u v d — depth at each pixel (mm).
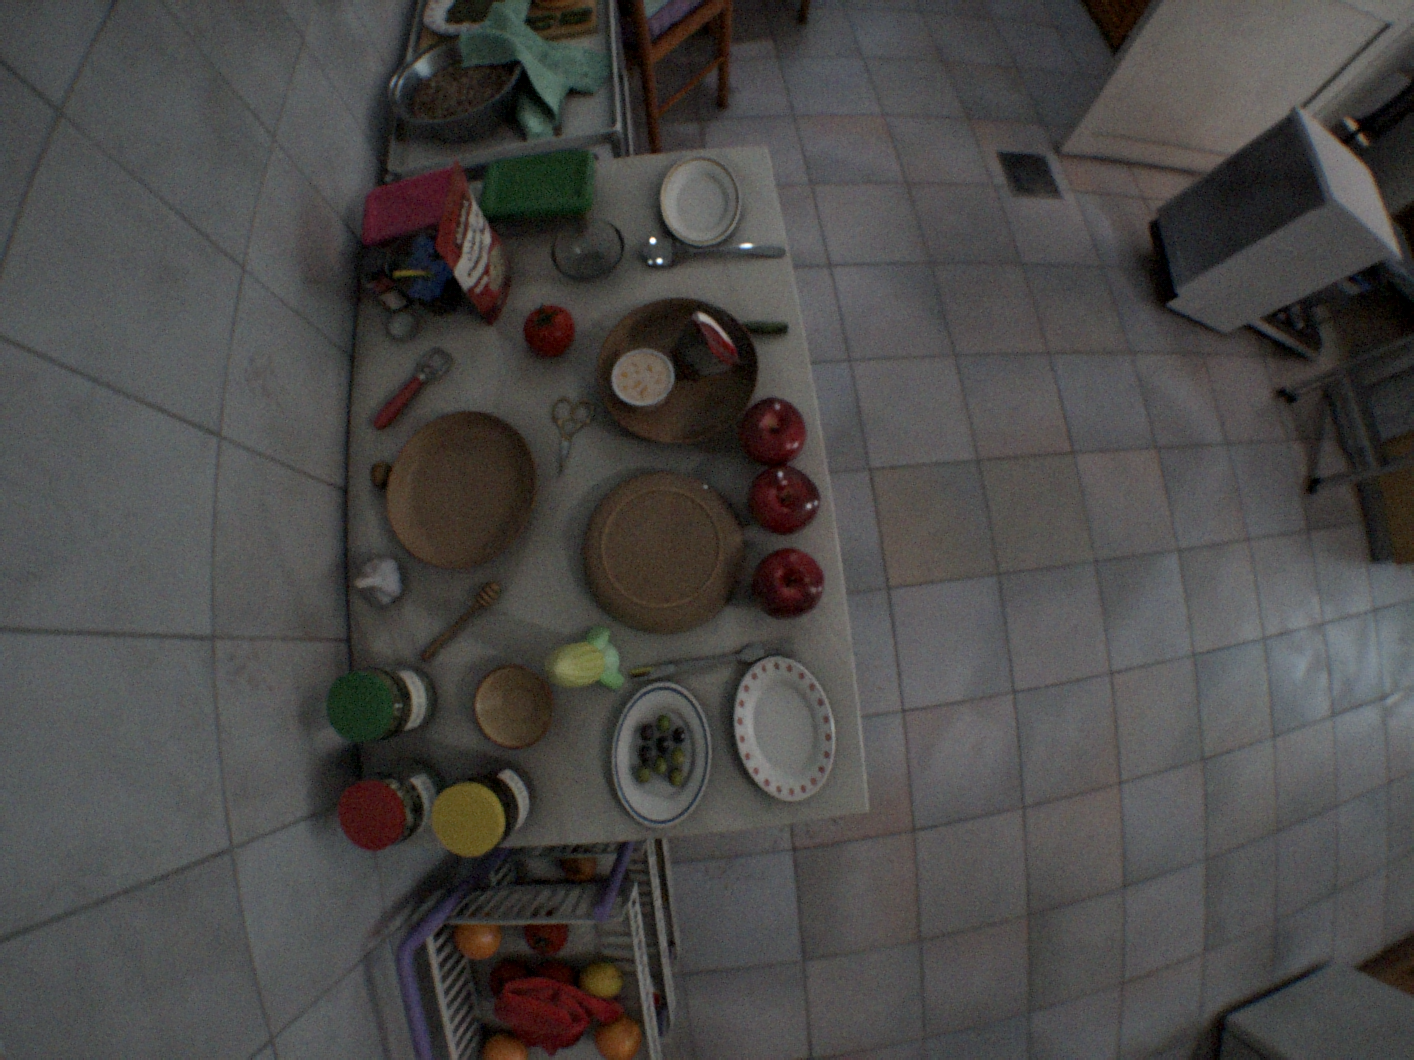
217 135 453
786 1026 1324
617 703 686
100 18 283
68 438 319
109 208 337
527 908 742
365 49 736
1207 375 1564
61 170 285
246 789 474
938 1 1798
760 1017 1329
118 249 353
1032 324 1584
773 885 1381
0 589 260
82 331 327
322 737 614
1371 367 1246
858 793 669
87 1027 246
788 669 676
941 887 1373
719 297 756
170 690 404
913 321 1584
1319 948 1293
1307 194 991
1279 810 1370
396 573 684
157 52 352
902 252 1617
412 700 619
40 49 240
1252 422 1542
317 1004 489
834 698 685
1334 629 1444
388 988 622
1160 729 1417
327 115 655
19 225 260
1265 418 1544
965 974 1335
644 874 1070
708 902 1377
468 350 750
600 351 707
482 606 690
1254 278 1277
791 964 1350
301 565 618
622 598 667
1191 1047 1268
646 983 773
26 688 271
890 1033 1315
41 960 232
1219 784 1389
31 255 274
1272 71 1176
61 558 311
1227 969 1303
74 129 288
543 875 1071
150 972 313
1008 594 1476
